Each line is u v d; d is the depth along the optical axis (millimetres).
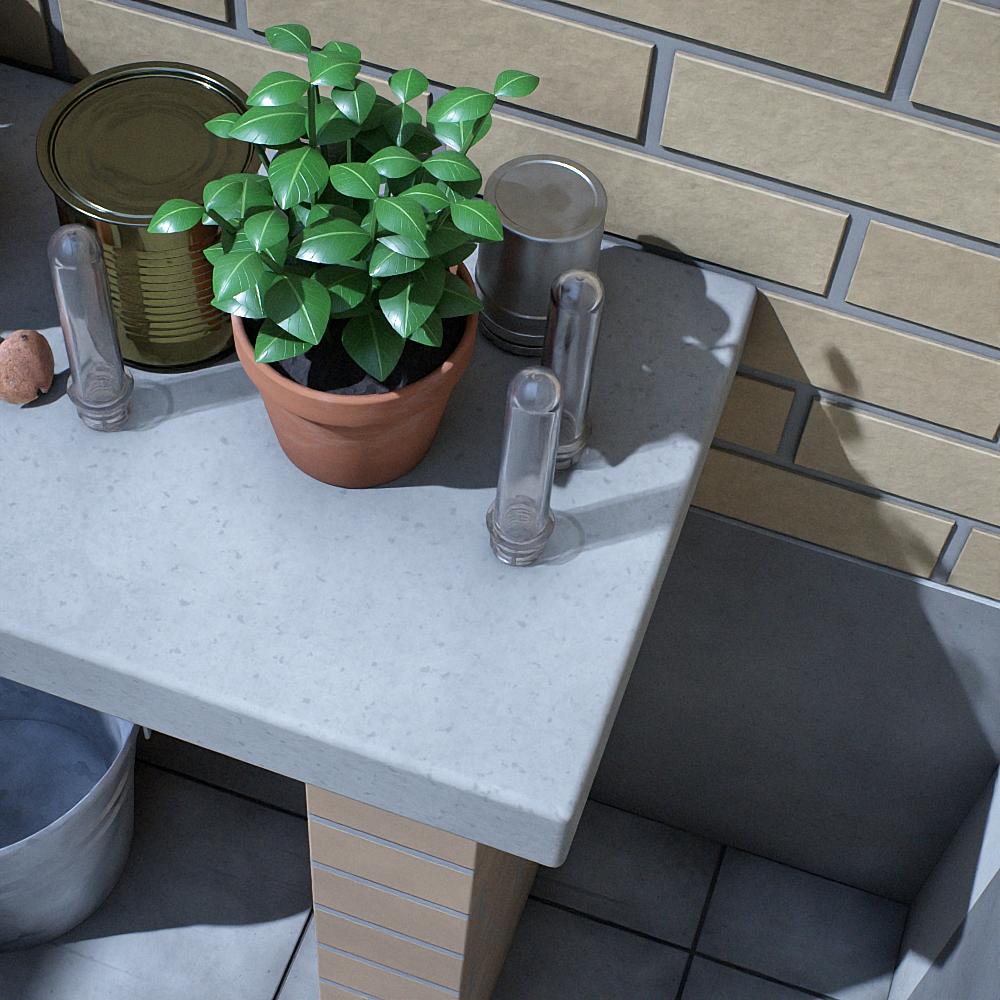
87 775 1576
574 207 932
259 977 1492
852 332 1038
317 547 916
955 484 1109
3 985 1475
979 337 1008
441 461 949
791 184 970
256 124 820
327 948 1204
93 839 1392
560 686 881
